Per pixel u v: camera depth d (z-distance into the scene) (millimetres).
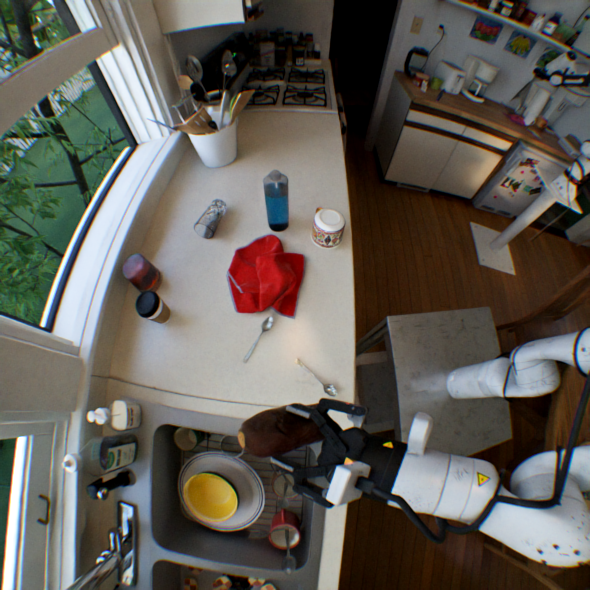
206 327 603
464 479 165
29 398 289
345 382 560
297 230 708
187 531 488
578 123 1058
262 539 512
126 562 347
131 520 395
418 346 650
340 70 2588
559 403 655
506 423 553
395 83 1387
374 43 2128
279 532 531
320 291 640
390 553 1003
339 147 864
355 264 1711
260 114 966
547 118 1207
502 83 1183
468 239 1837
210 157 753
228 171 805
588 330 210
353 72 2592
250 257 671
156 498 456
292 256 652
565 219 2090
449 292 1648
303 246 688
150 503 429
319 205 744
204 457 599
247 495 570
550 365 301
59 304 507
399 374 623
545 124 1178
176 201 756
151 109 617
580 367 210
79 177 1887
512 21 679
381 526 1083
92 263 546
